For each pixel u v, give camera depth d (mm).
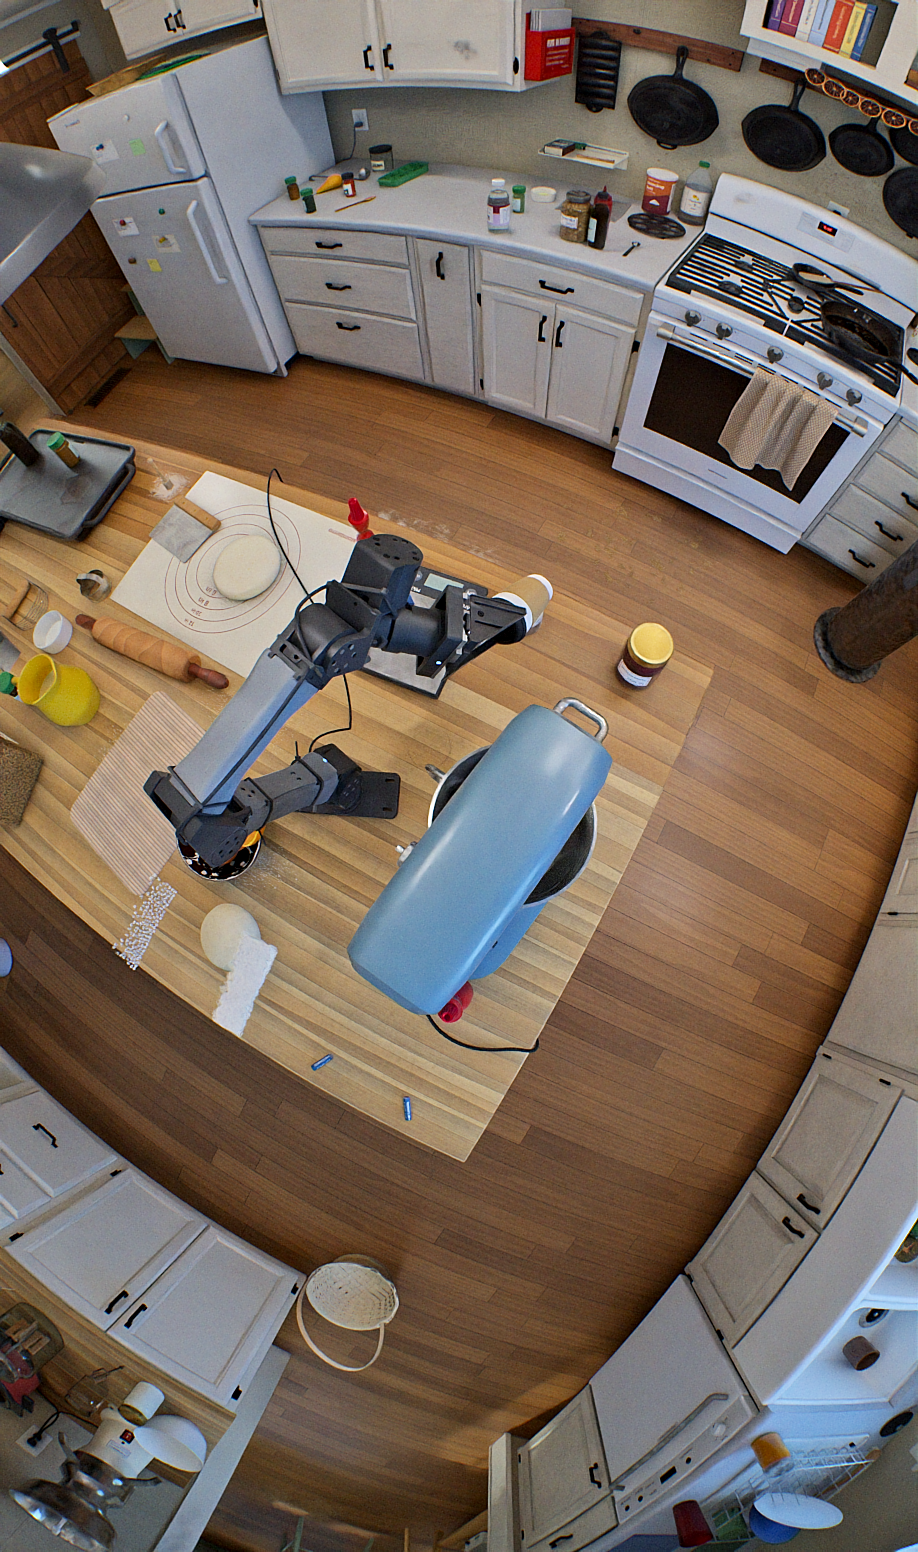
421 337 1848
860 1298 797
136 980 1772
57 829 968
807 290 1281
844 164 833
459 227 1291
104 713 1010
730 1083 1715
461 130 1244
